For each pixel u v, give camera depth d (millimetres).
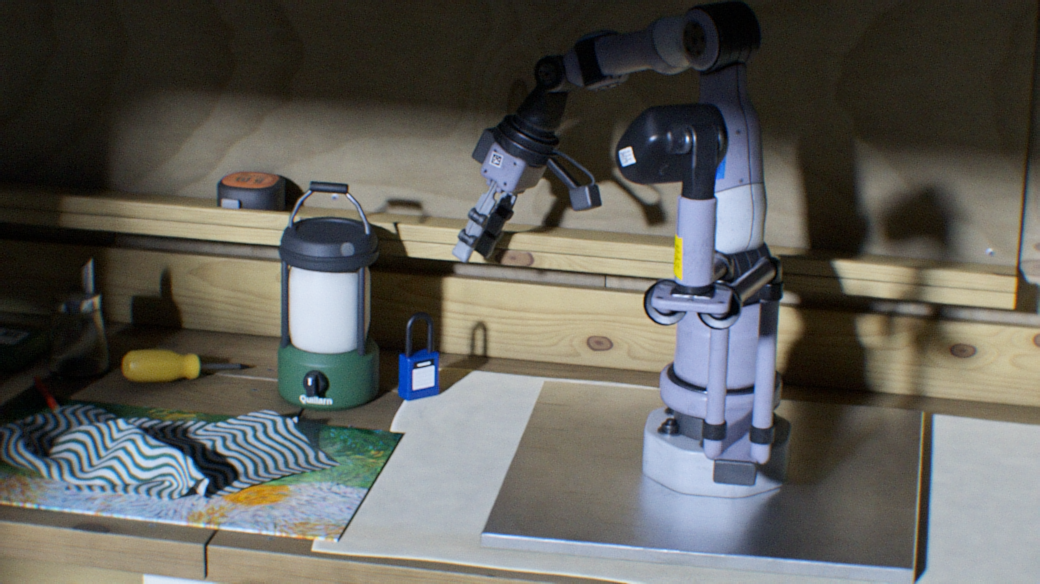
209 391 2957
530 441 2801
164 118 3065
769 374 2513
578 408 2890
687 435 2701
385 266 3088
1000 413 2954
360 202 3054
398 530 2628
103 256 3126
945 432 2898
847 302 2999
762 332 2501
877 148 2921
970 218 2927
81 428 2733
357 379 2909
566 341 3053
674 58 2650
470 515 2666
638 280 3037
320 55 3006
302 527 2619
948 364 2977
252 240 2990
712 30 2584
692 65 2619
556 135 2985
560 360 3062
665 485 2700
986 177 2909
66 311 2953
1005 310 2968
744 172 2616
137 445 2697
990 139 2894
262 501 2674
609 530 2598
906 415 2894
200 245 3123
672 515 2635
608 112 2965
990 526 2668
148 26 3032
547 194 3009
